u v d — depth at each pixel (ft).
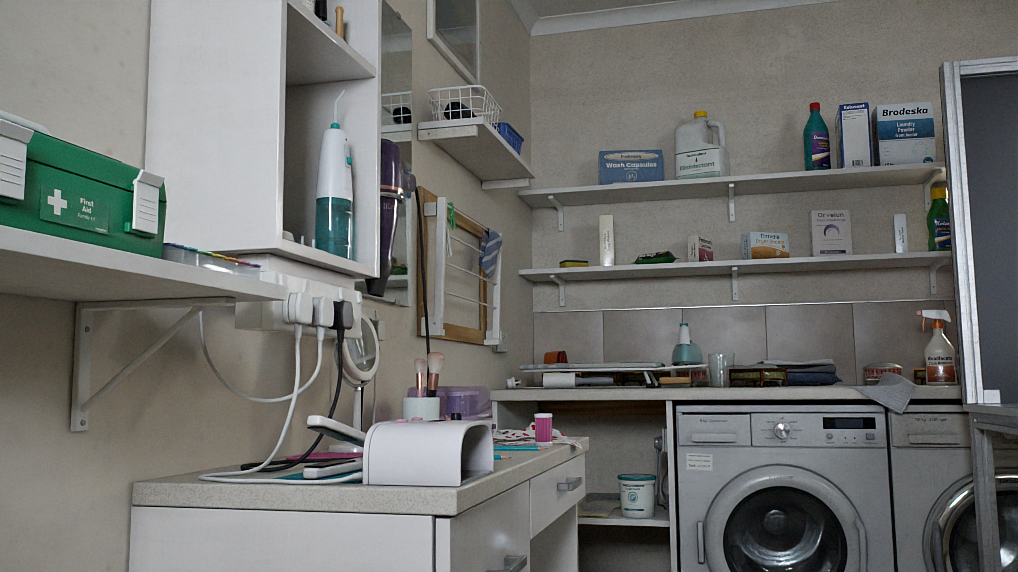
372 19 4.670
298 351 3.677
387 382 6.290
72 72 3.339
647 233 10.824
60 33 3.286
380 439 3.398
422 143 7.225
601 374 10.147
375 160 4.574
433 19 7.448
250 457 4.466
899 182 9.966
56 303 3.215
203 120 3.666
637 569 10.412
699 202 10.698
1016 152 7.418
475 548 3.521
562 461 5.216
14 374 3.013
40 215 2.195
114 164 2.482
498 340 8.626
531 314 10.994
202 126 3.664
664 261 10.048
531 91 11.428
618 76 11.142
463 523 3.378
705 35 10.907
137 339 3.647
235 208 3.579
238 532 3.415
